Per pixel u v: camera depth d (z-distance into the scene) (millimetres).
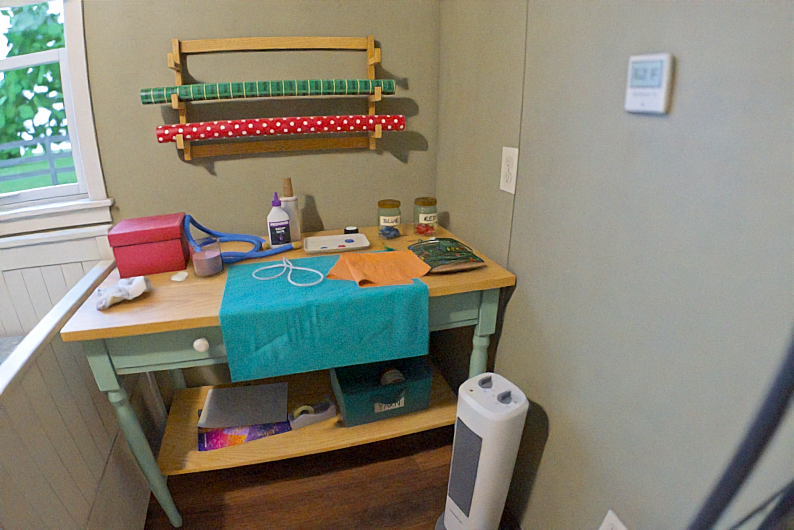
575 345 814
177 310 828
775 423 176
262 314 837
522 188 943
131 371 841
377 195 1409
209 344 869
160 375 1418
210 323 815
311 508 1162
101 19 959
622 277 672
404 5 1195
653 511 608
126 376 1142
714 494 211
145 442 928
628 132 617
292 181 1307
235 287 940
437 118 1367
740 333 460
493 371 1182
